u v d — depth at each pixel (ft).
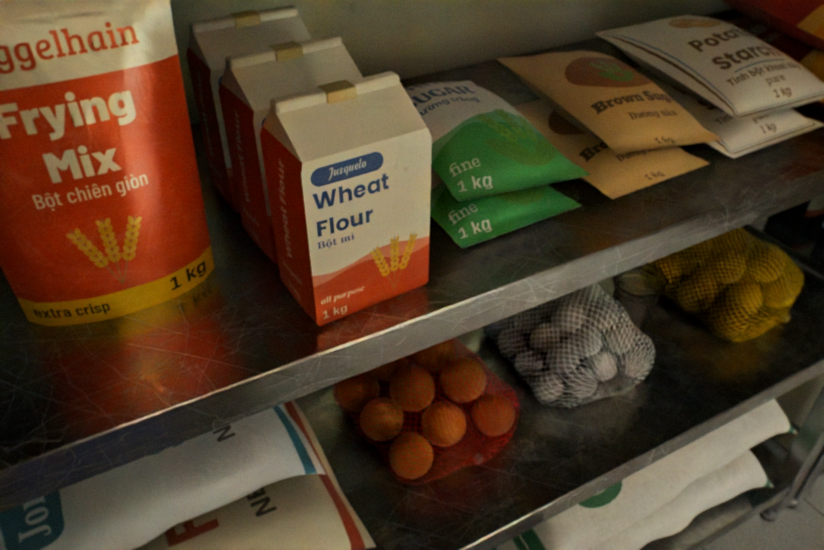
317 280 1.737
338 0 2.875
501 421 3.097
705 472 3.959
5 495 1.517
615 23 3.690
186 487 2.305
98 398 1.638
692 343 3.728
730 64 2.499
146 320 1.858
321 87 1.634
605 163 2.319
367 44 3.050
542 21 3.447
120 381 1.681
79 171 1.615
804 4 2.782
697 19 2.759
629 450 3.166
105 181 1.651
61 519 2.182
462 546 2.791
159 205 1.760
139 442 1.621
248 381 1.688
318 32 2.910
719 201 2.332
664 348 3.698
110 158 1.634
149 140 1.673
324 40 1.901
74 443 1.536
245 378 1.688
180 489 2.300
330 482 2.839
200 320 1.857
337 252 1.714
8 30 1.456
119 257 1.767
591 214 2.270
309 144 1.562
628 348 3.388
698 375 3.539
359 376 3.240
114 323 1.849
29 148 1.550
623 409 3.360
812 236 4.531
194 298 1.931
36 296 1.772
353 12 2.936
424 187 1.764
